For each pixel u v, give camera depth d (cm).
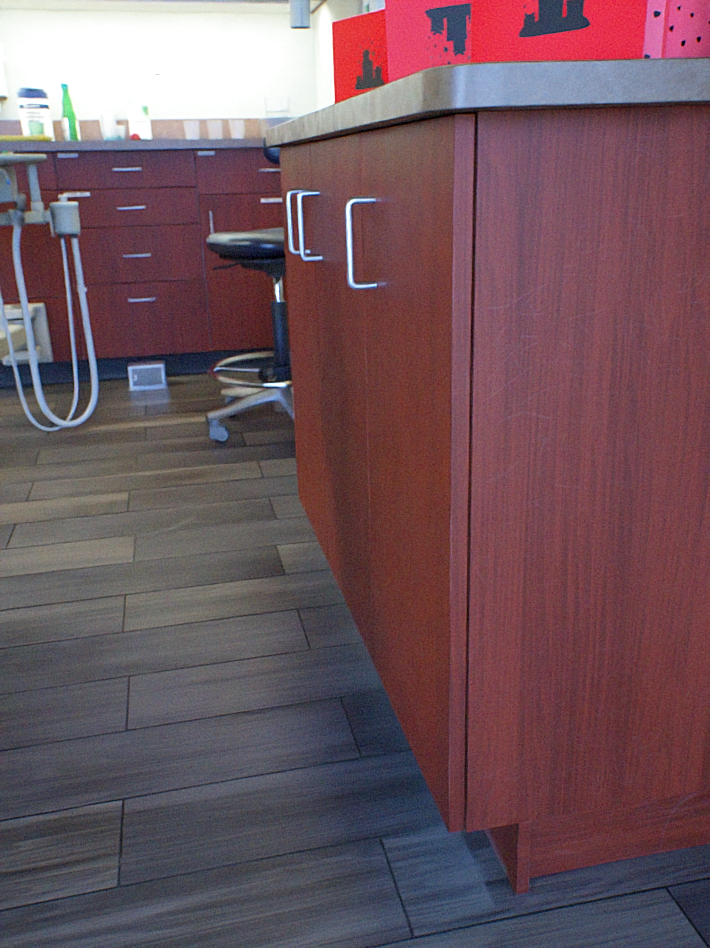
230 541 195.5
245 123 379.3
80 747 127.0
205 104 374.9
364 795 115.4
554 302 77.5
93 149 316.7
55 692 140.6
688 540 88.9
